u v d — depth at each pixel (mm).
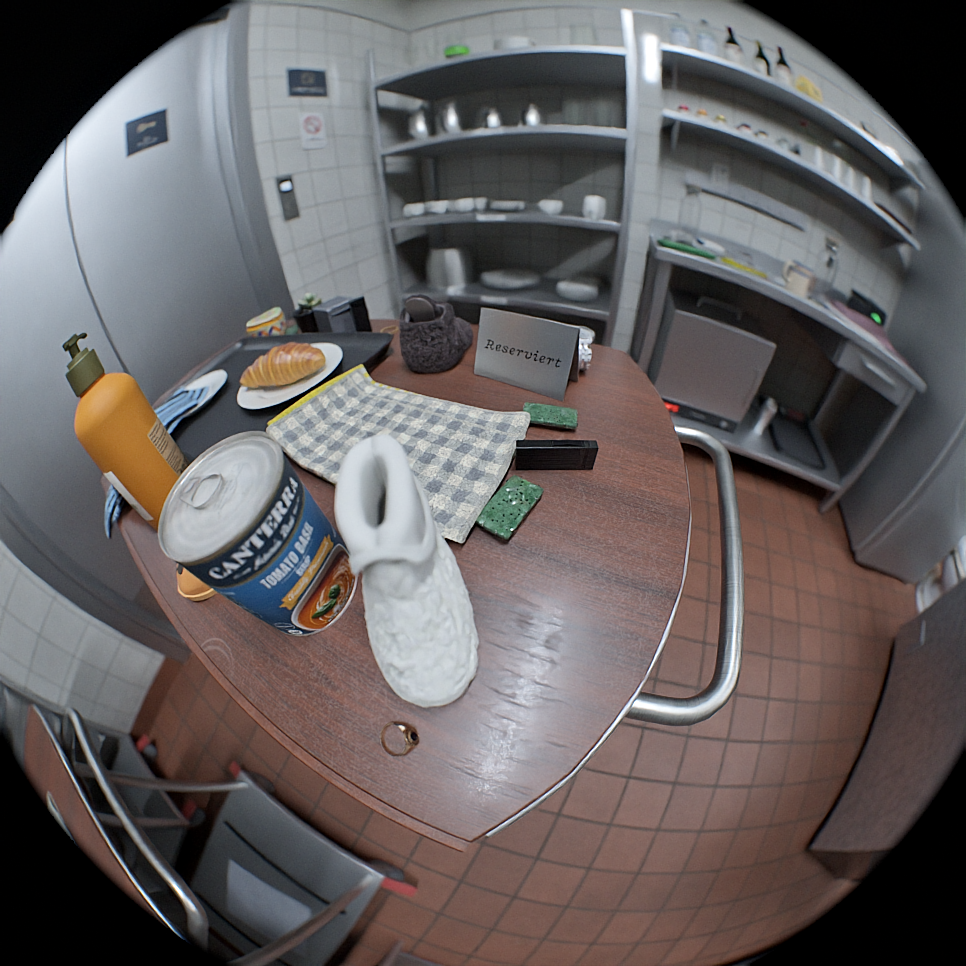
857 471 809
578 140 700
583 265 1321
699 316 895
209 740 591
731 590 215
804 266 528
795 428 1137
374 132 735
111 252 289
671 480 268
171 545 111
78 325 291
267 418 353
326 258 979
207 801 432
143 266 413
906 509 547
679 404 1170
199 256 572
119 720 408
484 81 633
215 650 174
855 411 957
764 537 1024
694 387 1087
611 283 1333
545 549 231
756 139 400
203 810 401
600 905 309
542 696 165
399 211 1199
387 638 142
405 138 957
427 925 282
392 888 335
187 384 450
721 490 288
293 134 535
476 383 376
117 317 407
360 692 167
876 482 769
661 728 663
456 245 1267
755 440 1110
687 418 1201
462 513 241
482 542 237
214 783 351
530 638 190
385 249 1242
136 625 569
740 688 686
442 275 1292
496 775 135
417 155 962
